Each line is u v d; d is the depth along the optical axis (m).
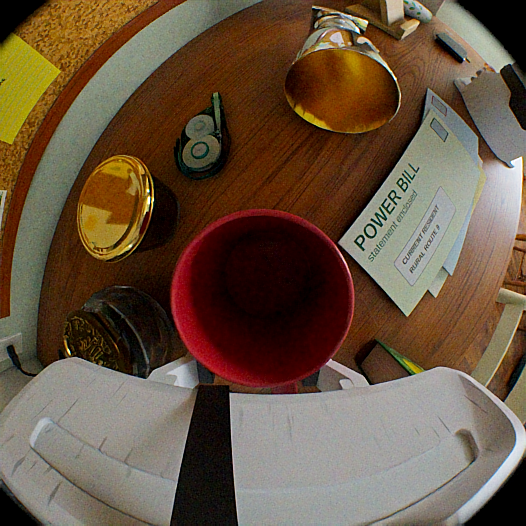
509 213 0.120
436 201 0.137
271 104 0.160
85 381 0.053
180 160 0.167
